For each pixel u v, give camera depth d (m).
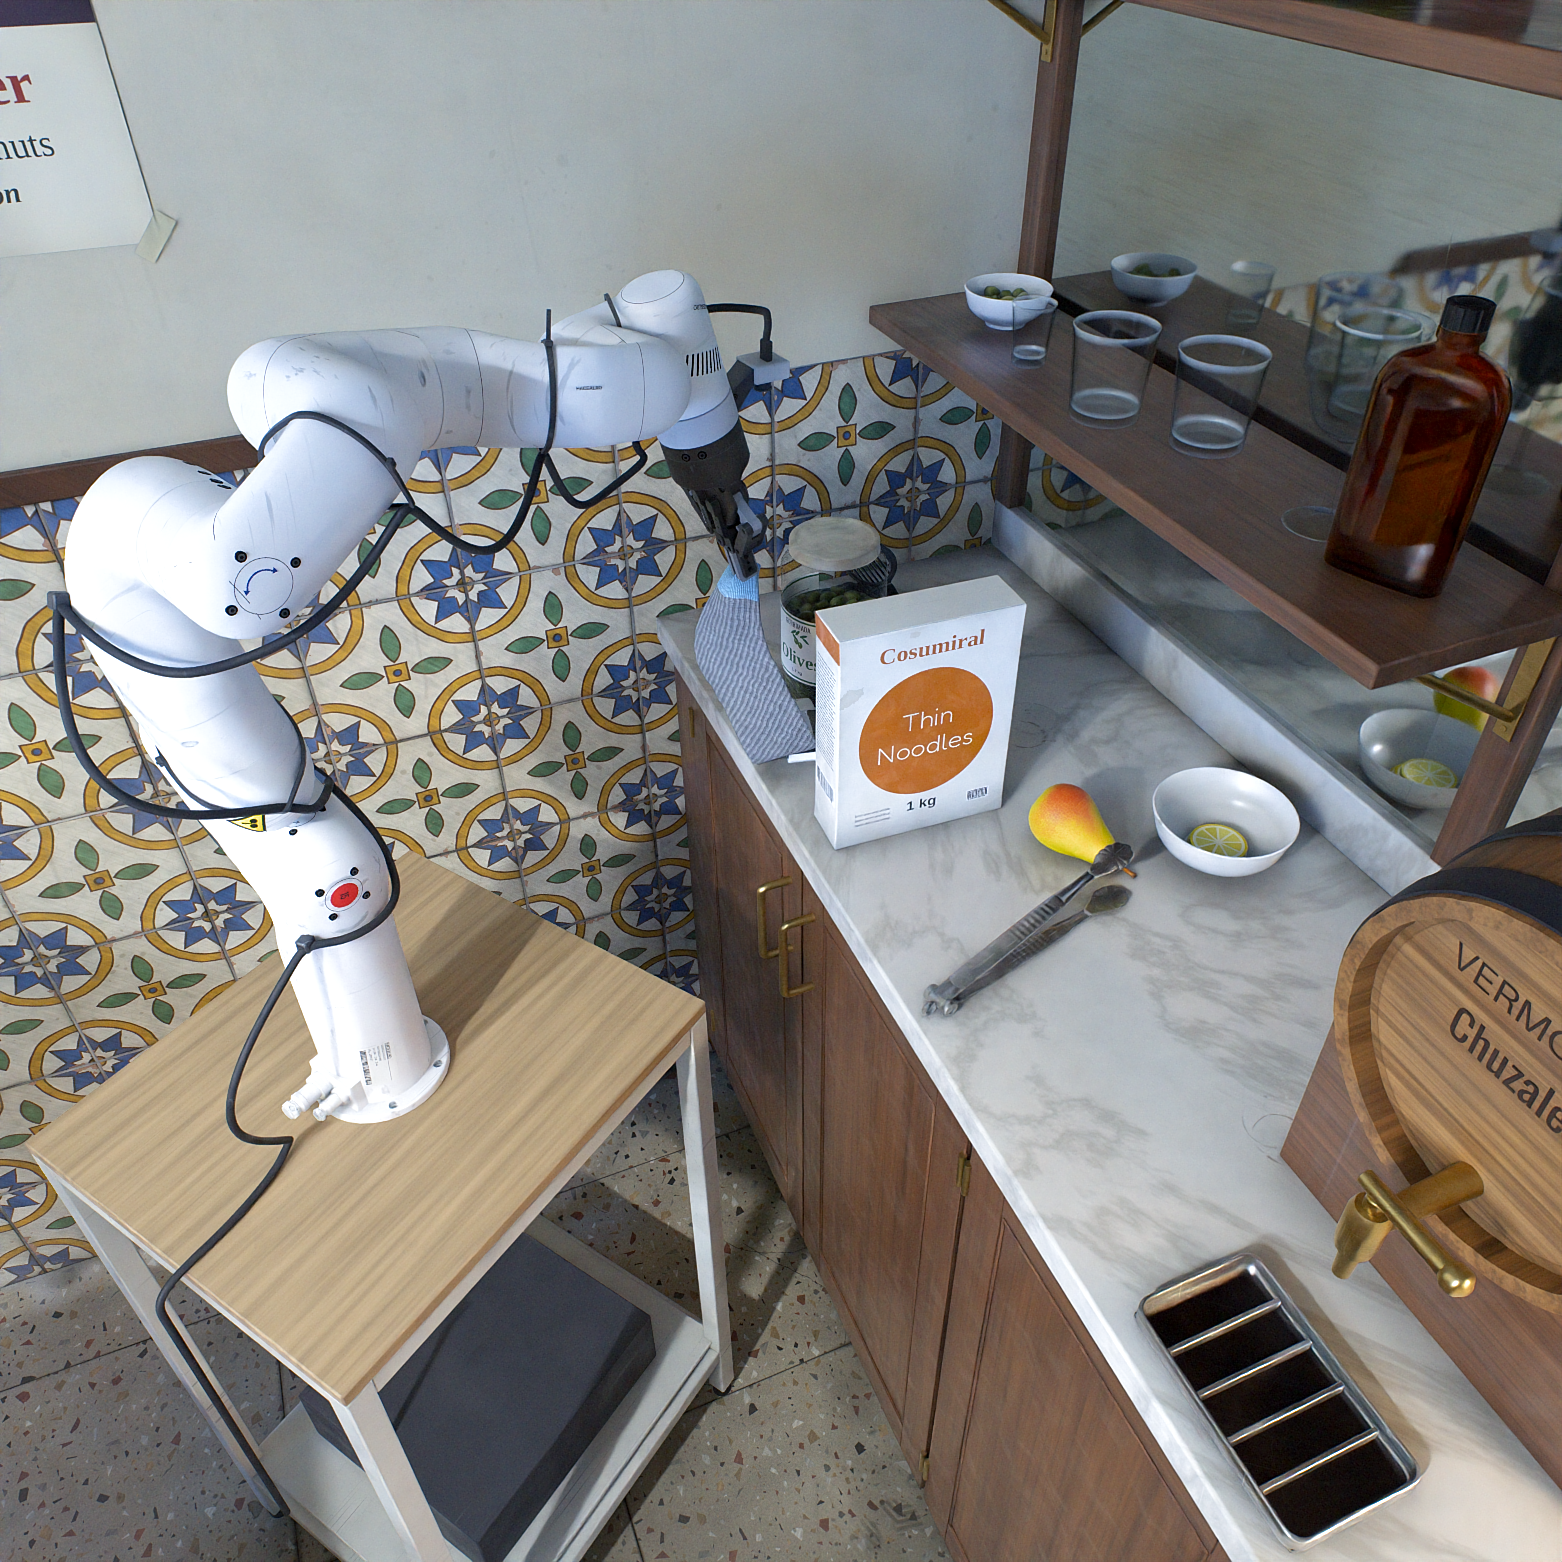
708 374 1.054
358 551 1.423
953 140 1.416
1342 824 1.255
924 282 1.504
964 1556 1.441
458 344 0.889
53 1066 1.671
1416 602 0.956
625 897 1.903
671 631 1.601
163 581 0.769
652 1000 1.247
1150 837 1.288
